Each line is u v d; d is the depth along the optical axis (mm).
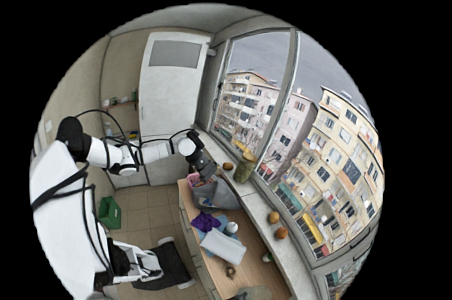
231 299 222
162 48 430
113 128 1116
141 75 582
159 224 1301
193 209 687
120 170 324
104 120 952
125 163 331
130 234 1086
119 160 317
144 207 1422
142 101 792
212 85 1014
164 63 581
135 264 315
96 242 124
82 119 483
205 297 735
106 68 404
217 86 908
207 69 1011
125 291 531
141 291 618
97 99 638
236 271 439
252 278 407
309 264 308
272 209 599
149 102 834
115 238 969
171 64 680
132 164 352
